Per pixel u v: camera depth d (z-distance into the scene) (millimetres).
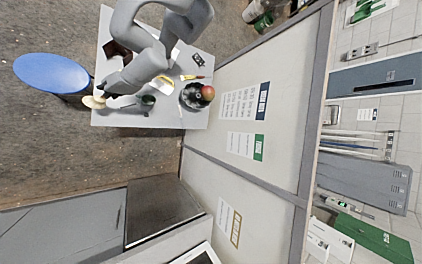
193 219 840
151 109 739
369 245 1130
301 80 513
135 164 1365
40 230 707
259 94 678
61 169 1047
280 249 528
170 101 800
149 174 1458
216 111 1012
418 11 1832
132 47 288
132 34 260
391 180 1684
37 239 656
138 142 1364
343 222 1318
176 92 818
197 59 863
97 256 593
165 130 1523
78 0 1023
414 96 1804
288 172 526
